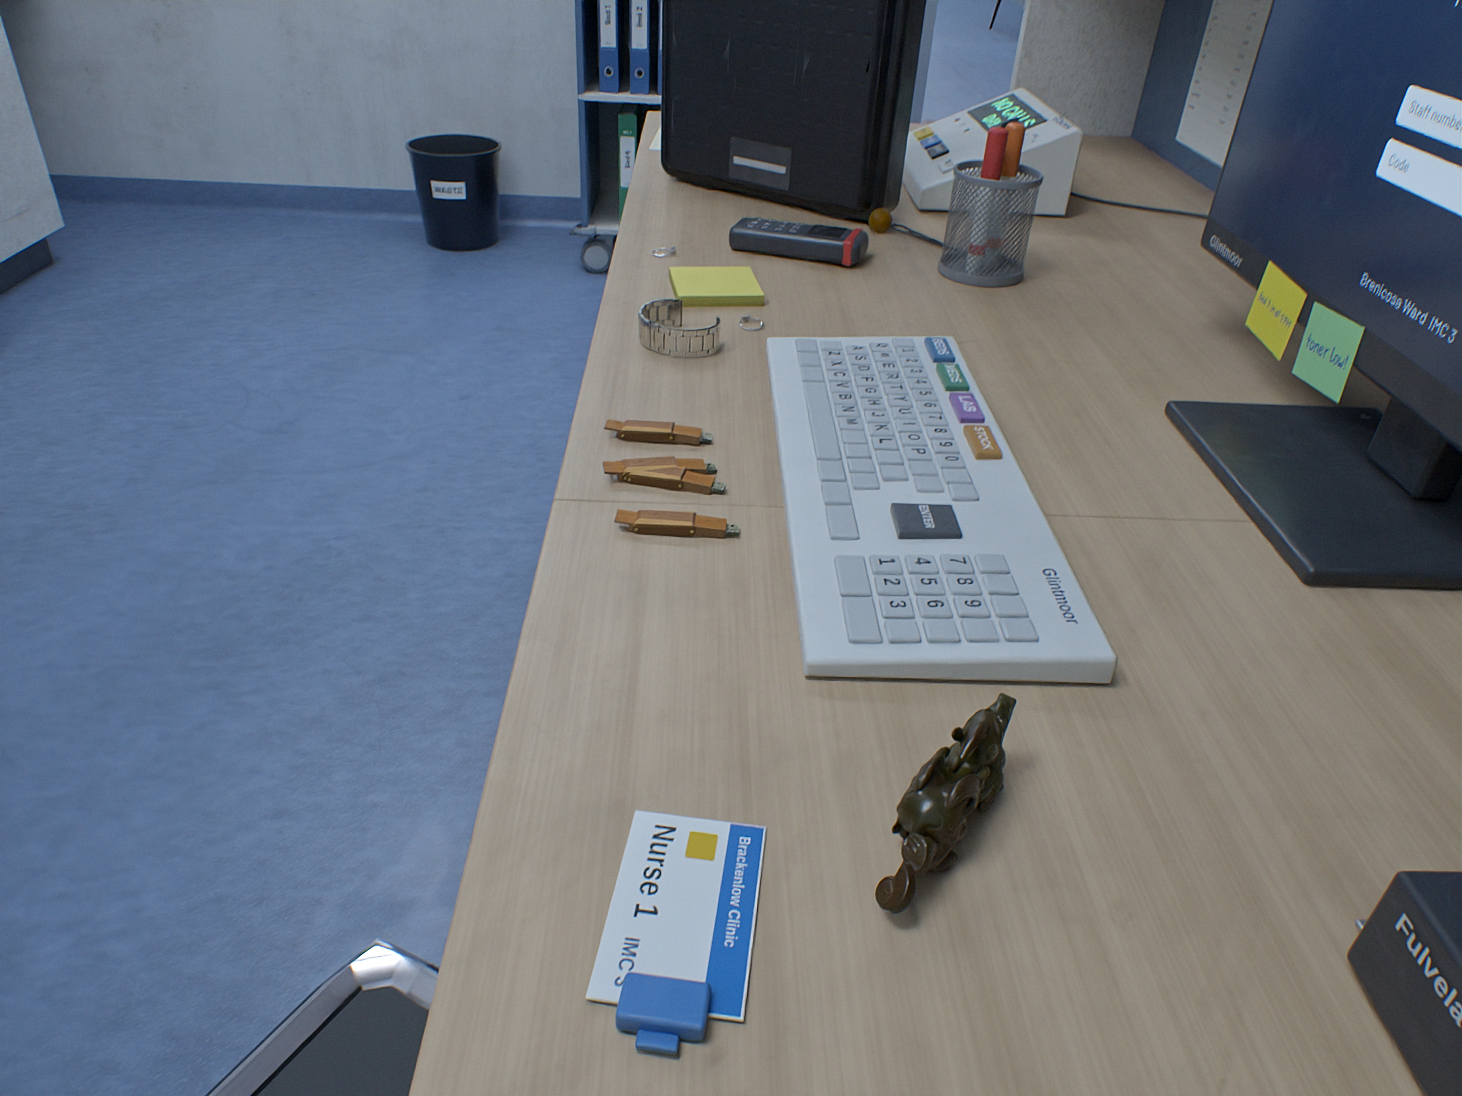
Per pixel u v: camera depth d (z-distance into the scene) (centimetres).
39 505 194.8
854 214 112.8
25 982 114.8
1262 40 77.2
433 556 187.0
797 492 62.0
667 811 42.4
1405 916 34.5
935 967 37.0
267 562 183.1
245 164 341.4
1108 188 131.8
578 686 48.5
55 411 226.1
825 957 37.1
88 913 122.4
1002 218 98.7
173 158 339.9
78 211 342.9
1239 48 127.6
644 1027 34.0
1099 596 56.6
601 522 60.4
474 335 272.1
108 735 146.5
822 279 97.7
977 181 93.3
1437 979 33.0
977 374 80.9
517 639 168.6
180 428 222.4
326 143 338.2
